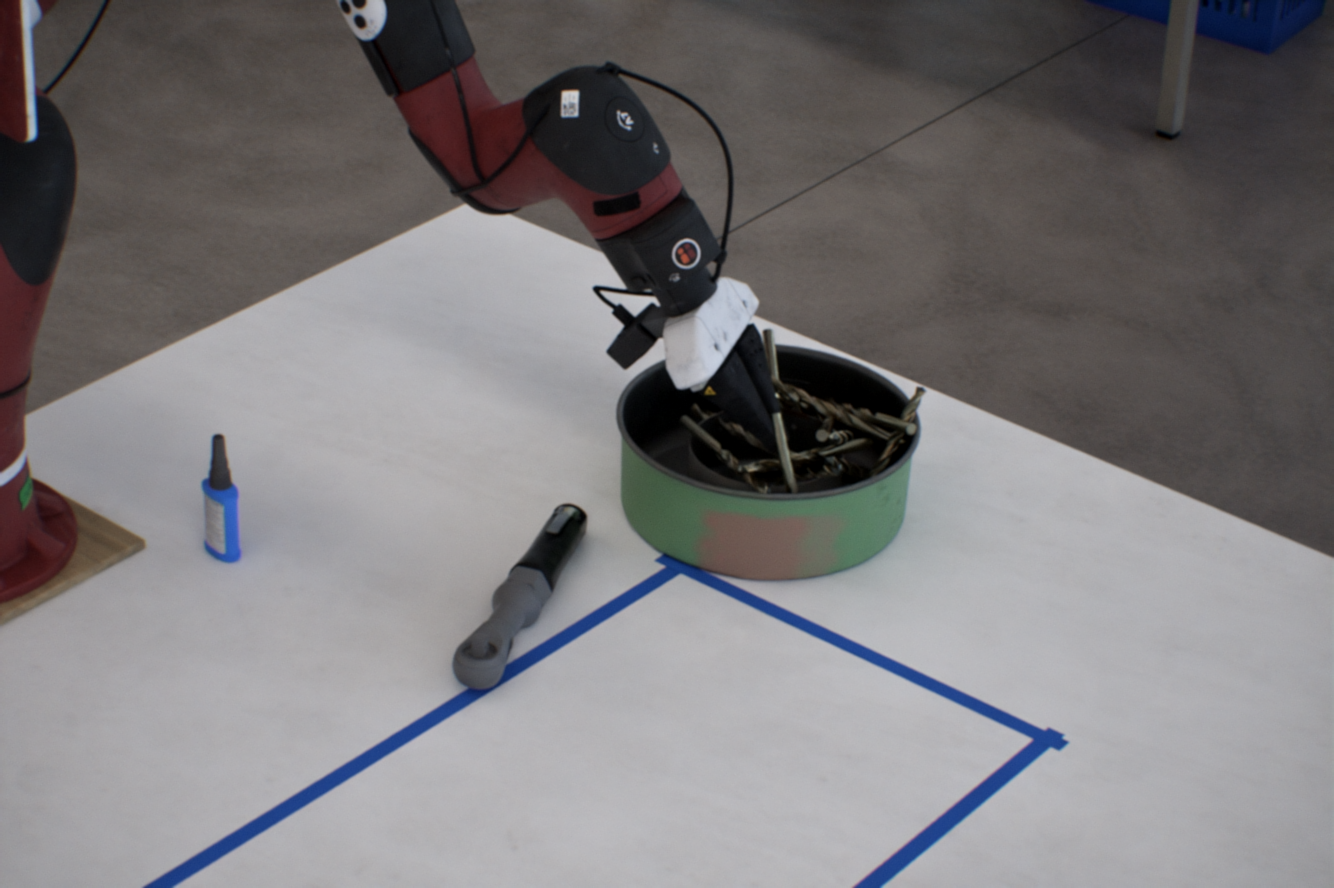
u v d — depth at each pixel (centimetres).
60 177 225.8
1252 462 403.3
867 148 484.8
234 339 273.6
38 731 220.4
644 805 216.2
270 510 248.6
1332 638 238.4
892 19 532.9
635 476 244.9
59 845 208.8
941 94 505.0
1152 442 406.8
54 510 243.1
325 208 457.7
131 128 480.3
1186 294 445.4
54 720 221.7
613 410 265.3
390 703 225.7
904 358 424.3
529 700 226.9
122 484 251.0
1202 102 507.9
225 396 264.5
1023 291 443.7
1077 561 247.0
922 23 532.0
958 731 225.7
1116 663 234.3
